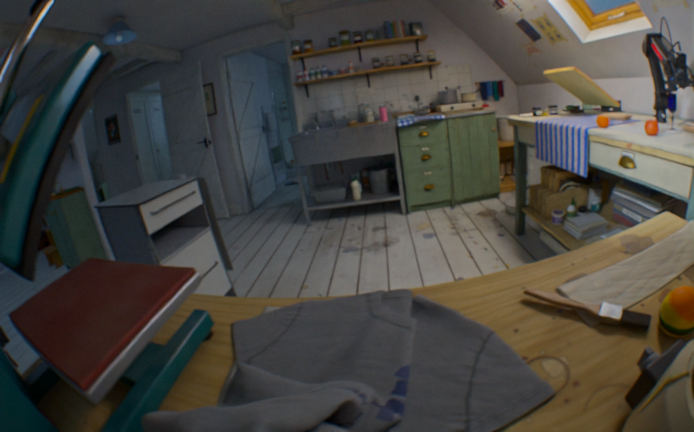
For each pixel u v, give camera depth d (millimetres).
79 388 84
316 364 282
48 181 123
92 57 178
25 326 103
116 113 3153
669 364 94
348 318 367
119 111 3147
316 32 2955
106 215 901
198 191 1266
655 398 72
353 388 201
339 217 2865
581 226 1262
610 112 1379
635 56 1108
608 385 150
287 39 2956
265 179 3912
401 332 311
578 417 134
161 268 307
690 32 618
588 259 372
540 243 1703
